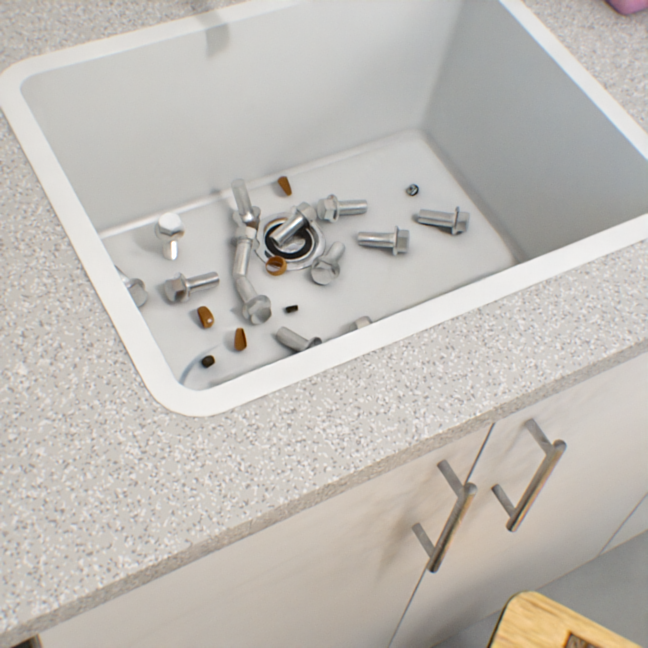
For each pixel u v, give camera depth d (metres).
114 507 0.714
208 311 1.071
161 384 0.772
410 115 1.264
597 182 1.038
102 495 0.718
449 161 1.258
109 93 1.006
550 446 0.909
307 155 1.222
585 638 1.285
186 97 1.060
